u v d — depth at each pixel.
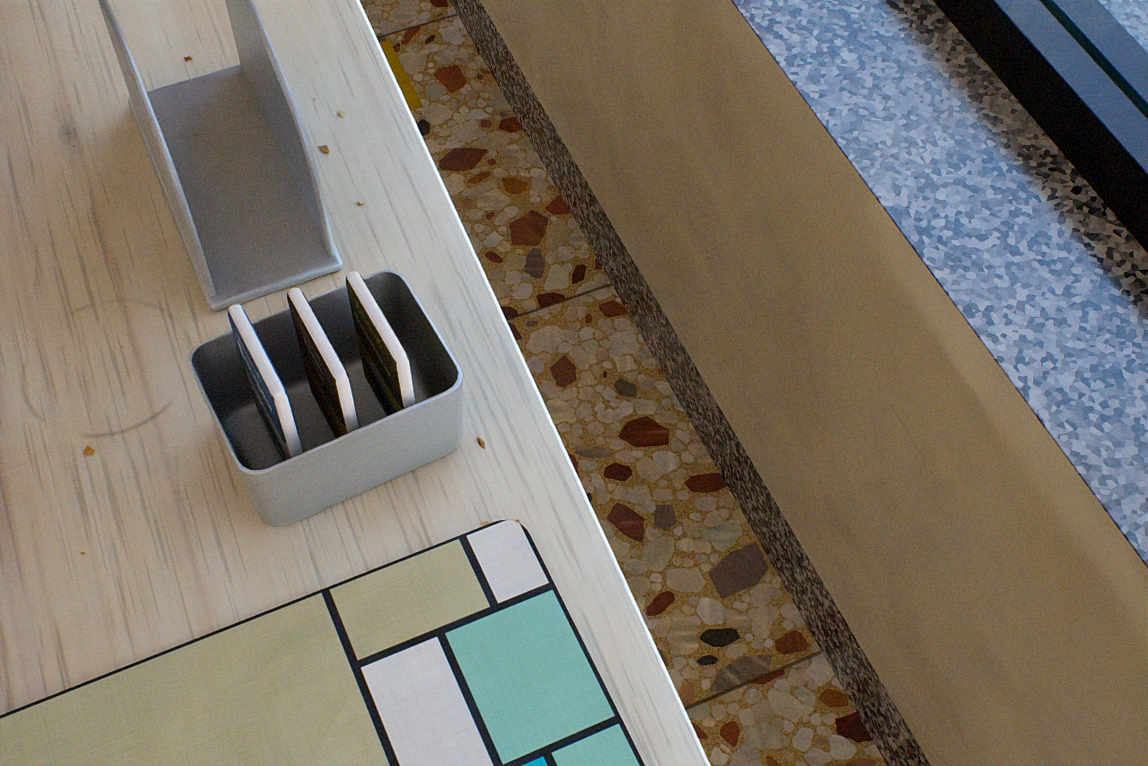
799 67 0.948
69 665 0.511
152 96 0.662
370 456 0.530
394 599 0.523
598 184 1.480
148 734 0.494
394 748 0.491
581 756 0.490
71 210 0.630
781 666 1.308
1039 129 0.916
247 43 0.616
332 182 0.639
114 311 0.599
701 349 1.350
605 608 0.523
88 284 0.607
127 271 0.611
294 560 0.534
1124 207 0.865
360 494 0.550
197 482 0.553
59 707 0.500
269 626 0.517
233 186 0.631
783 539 1.313
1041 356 0.817
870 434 1.060
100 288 0.606
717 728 1.275
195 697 0.502
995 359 0.817
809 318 1.094
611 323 1.525
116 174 0.642
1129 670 0.834
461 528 0.542
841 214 0.985
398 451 0.537
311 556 0.535
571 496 0.549
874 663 1.204
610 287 1.552
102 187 0.638
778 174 1.060
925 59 0.952
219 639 0.514
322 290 0.605
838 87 0.938
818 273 1.052
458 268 0.612
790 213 1.063
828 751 1.263
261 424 0.566
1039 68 0.898
